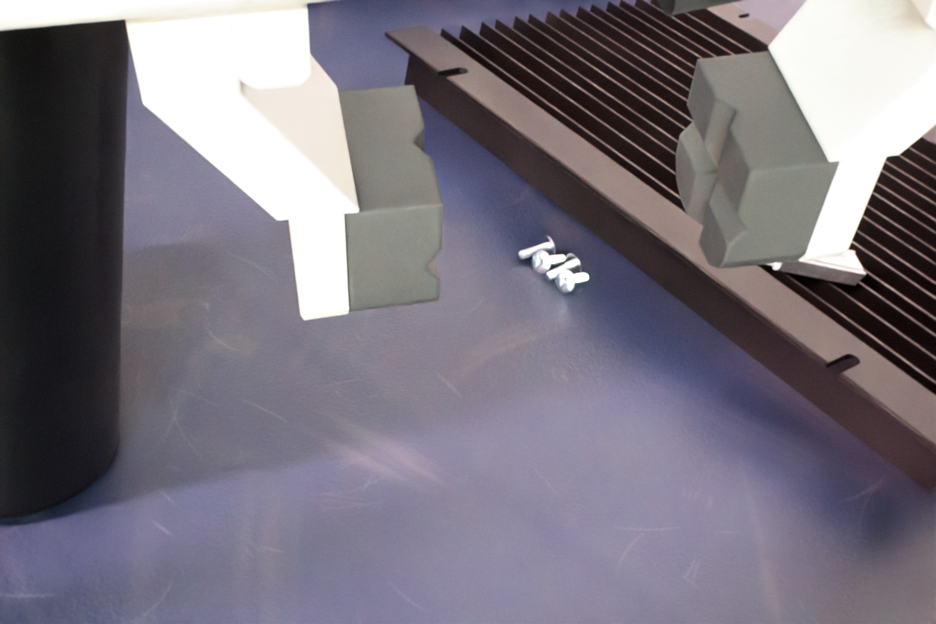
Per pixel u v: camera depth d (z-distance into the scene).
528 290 0.372
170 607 0.255
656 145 0.417
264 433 0.301
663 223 0.369
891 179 0.429
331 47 0.477
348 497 0.290
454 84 0.419
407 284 0.124
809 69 0.126
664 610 0.280
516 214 0.406
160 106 0.099
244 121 0.102
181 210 0.370
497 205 0.409
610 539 0.295
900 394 0.322
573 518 0.298
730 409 0.343
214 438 0.296
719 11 0.518
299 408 0.310
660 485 0.314
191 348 0.321
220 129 0.102
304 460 0.296
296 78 0.099
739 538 0.304
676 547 0.298
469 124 0.439
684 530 0.303
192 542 0.270
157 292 0.336
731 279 0.351
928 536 0.315
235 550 0.271
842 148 0.120
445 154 0.429
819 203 0.126
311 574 0.269
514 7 0.543
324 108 0.118
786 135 0.124
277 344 0.329
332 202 0.113
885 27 0.118
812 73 0.125
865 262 0.385
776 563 0.299
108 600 0.254
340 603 0.265
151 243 0.354
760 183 0.122
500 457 0.311
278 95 0.108
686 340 0.366
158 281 0.340
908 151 0.451
